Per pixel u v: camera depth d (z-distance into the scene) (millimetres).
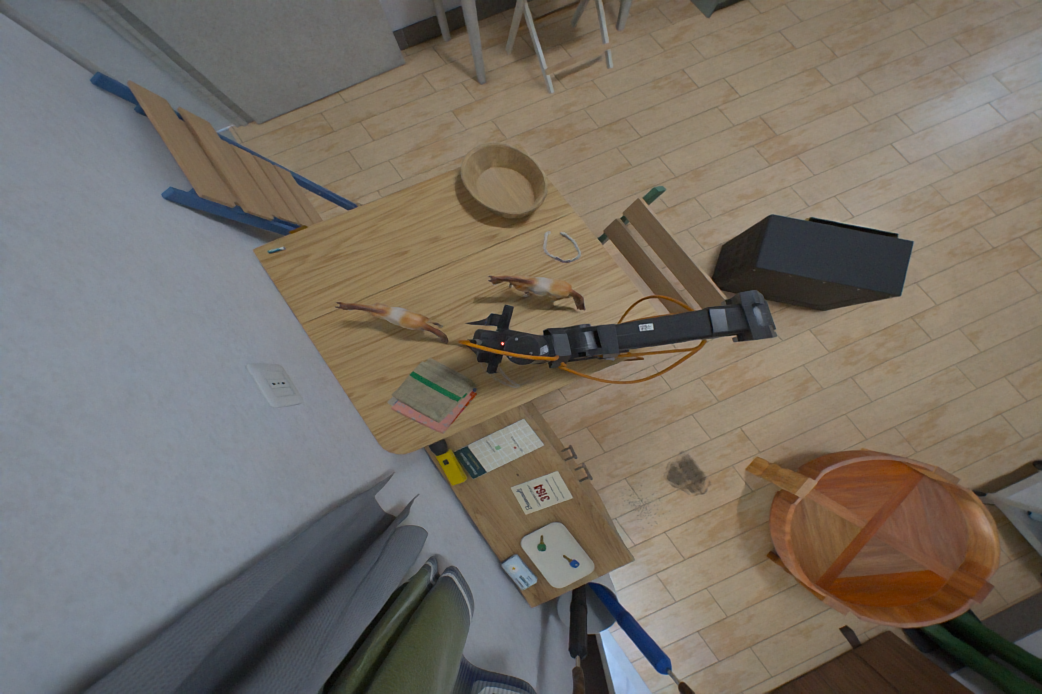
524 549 898
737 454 1469
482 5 1721
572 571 898
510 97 1724
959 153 1646
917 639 1357
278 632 335
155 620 295
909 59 1720
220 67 1427
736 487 1450
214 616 263
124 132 706
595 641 1006
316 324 820
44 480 291
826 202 1621
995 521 1417
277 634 332
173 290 549
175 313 523
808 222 1248
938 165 1639
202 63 1388
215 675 283
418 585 502
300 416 618
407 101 1730
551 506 924
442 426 773
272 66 1505
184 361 483
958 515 1232
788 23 1760
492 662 642
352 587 355
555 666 836
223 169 815
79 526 291
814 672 1332
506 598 841
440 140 1697
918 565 1211
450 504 902
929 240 1588
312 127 1717
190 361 491
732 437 1479
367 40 1573
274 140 1710
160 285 532
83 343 385
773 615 1380
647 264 886
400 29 1674
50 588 257
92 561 285
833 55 1730
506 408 788
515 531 916
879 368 1510
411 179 1670
